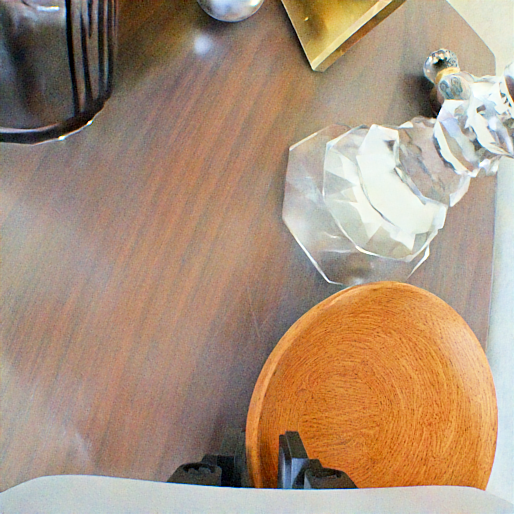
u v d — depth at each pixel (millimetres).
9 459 108
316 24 216
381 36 281
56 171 141
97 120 156
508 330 291
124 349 141
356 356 183
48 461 115
